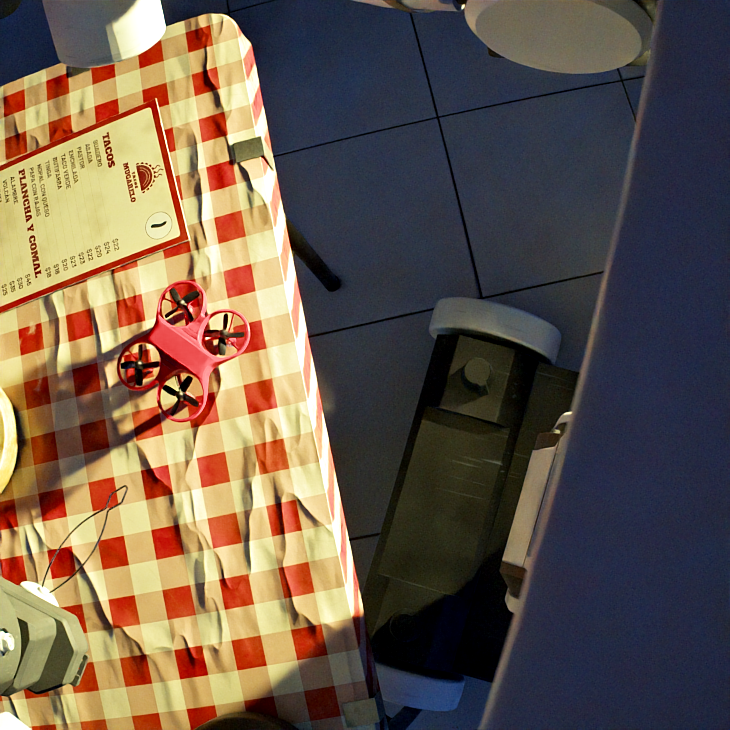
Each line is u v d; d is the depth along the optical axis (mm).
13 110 819
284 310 734
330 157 1560
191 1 1676
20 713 703
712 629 58
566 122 1507
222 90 784
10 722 339
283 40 1623
